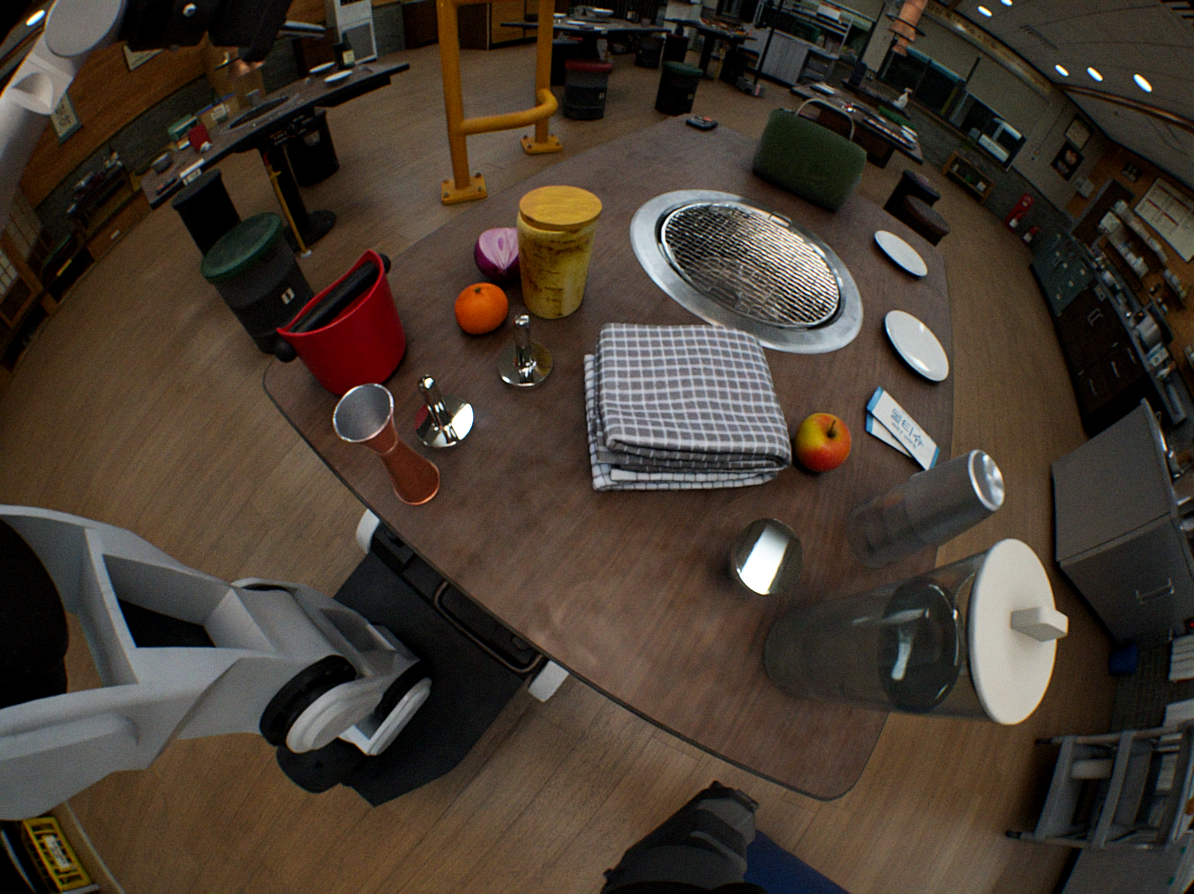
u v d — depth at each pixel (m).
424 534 0.325
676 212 0.587
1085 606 1.105
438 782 0.722
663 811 0.752
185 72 1.498
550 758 0.796
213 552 0.855
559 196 0.354
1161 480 0.607
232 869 0.376
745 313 0.494
